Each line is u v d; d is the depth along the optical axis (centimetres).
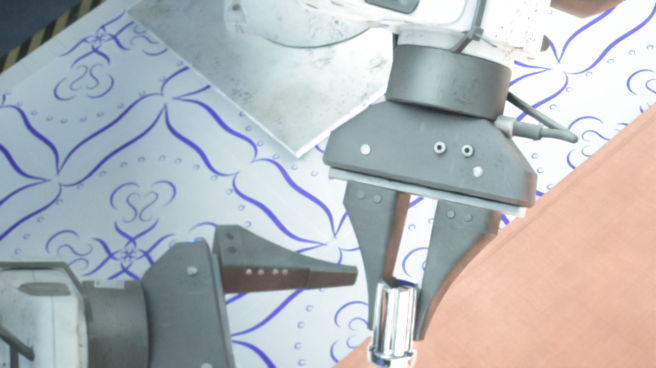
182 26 140.9
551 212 121.8
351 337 115.9
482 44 82.2
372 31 137.2
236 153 130.3
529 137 83.2
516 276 117.9
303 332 116.7
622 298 115.3
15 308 69.9
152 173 129.9
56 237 126.3
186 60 137.8
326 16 135.3
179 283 79.1
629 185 122.7
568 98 130.0
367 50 135.6
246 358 115.7
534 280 117.4
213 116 133.7
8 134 135.4
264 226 124.4
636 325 113.5
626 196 122.0
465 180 81.9
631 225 119.9
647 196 121.7
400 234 84.7
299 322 117.4
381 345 81.9
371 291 83.1
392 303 81.4
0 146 134.5
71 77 139.5
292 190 126.7
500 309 116.0
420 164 82.5
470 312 116.1
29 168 132.2
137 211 127.2
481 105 82.2
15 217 128.4
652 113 127.6
